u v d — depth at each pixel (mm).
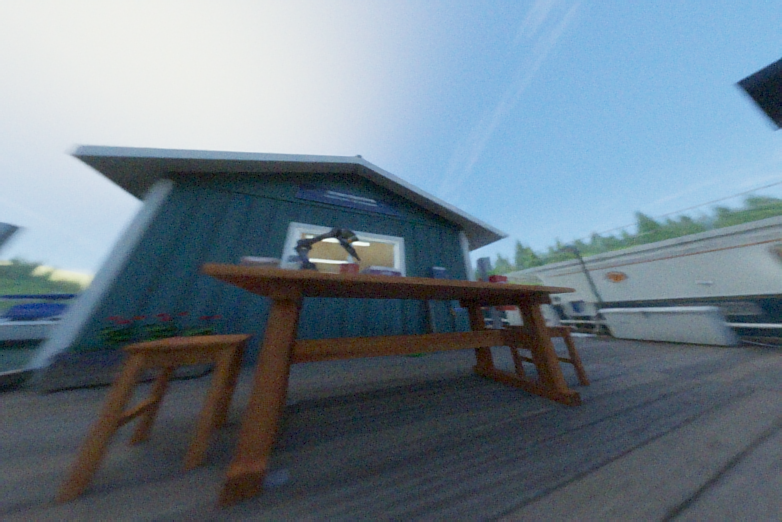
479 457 615
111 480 541
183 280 1862
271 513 447
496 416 860
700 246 3268
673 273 3474
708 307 2677
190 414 902
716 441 681
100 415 547
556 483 519
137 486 522
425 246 3125
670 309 2869
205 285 1907
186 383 1323
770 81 984
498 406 953
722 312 3010
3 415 910
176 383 1325
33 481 541
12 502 479
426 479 536
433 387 1208
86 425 818
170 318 1709
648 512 441
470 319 1606
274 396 604
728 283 3000
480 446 666
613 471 556
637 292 3826
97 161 1845
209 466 589
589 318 4420
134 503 474
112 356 1319
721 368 1560
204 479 542
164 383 774
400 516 437
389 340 1041
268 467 527
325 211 2729
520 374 1388
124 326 1592
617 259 4149
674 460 596
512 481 526
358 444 683
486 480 530
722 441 681
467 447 661
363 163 2877
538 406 949
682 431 740
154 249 1880
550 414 872
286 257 2257
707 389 1137
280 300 709
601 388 1168
